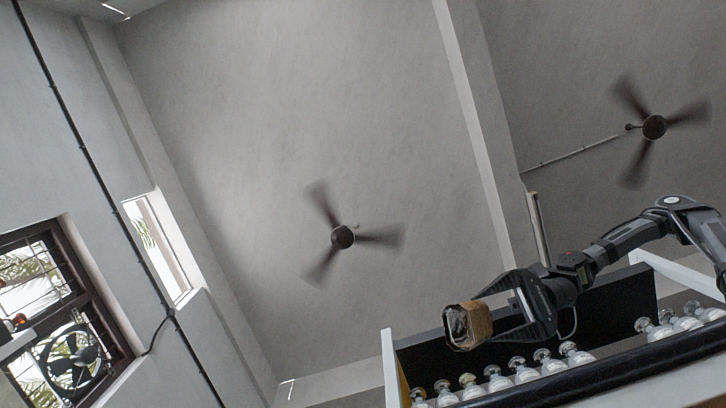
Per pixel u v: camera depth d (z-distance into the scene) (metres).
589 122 2.998
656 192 3.154
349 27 2.812
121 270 2.195
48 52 2.141
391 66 2.887
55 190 1.905
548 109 2.972
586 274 0.662
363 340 3.530
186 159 3.074
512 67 2.888
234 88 2.927
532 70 2.893
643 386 0.285
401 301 3.421
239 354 3.183
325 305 3.431
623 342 3.554
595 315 1.056
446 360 1.093
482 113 2.657
